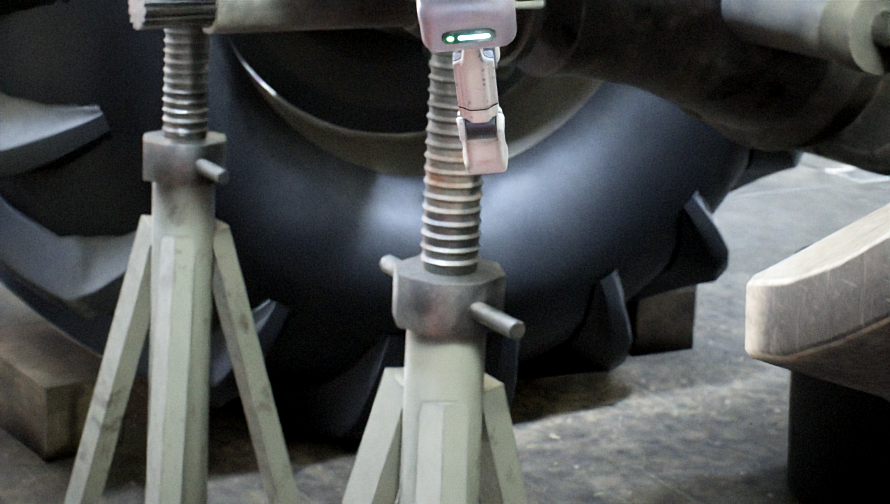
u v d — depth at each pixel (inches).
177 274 73.19
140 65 94.34
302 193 102.05
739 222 170.85
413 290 55.37
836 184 190.38
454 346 55.74
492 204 110.80
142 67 94.42
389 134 114.79
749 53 71.14
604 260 114.34
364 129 113.19
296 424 108.01
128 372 77.58
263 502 99.26
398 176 108.83
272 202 100.39
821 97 72.88
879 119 72.99
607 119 115.77
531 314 111.60
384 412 58.04
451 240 55.53
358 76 113.52
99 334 103.55
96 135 93.75
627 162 114.90
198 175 73.53
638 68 70.71
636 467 107.30
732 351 130.82
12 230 97.91
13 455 104.12
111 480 101.22
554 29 69.35
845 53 64.05
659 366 126.51
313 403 106.93
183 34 73.23
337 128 112.34
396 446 57.77
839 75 72.11
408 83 115.53
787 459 106.07
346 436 106.36
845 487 101.01
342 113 112.12
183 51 73.40
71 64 92.67
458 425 55.26
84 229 96.05
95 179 94.87
